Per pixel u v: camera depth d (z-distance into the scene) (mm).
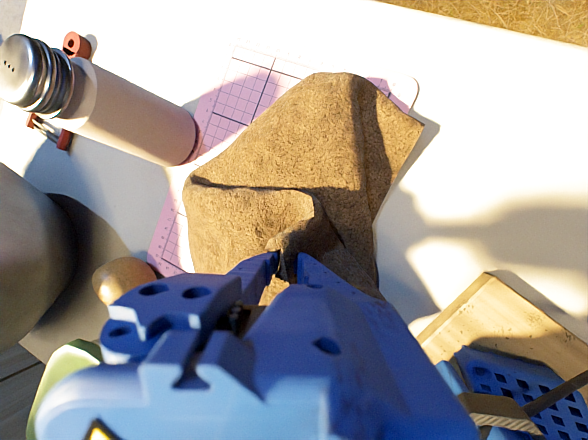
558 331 146
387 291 184
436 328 166
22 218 190
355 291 78
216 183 186
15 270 180
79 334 269
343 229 167
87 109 141
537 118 156
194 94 220
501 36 160
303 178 161
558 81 153
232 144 185
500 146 162
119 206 247
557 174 155
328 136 154
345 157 154
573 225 154
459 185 169
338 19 185
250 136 172
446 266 173
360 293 76
